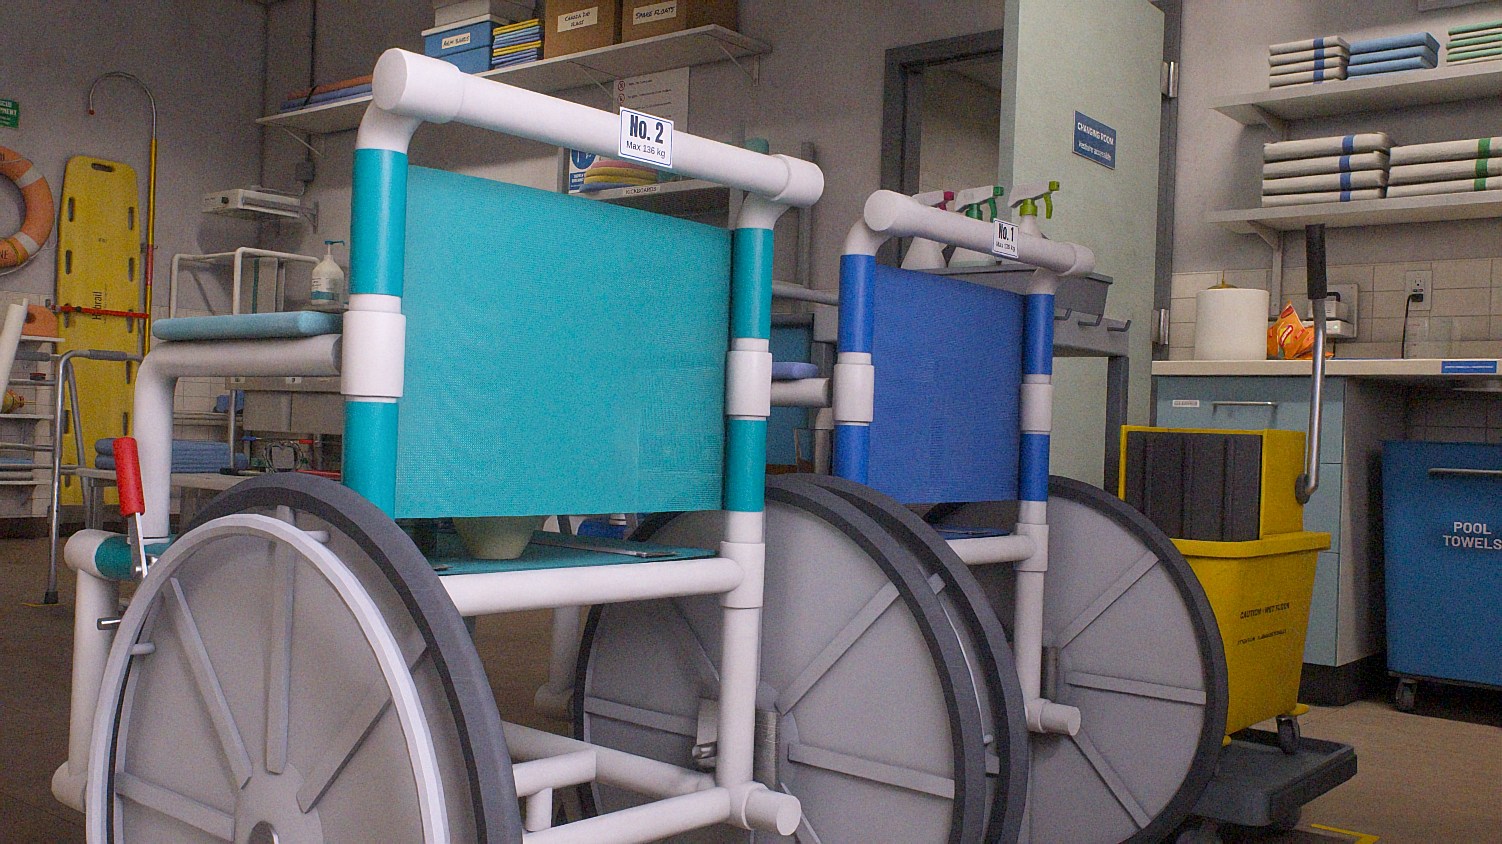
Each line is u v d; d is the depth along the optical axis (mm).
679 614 1654
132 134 7354
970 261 2606
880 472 1793
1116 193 4194
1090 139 4025
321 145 7567
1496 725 3453
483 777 948
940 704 1412
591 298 1363
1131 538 2041
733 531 1511
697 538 1643
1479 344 3903
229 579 1198
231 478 4242
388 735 1037
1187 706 1981
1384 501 3587
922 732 1425
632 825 1388
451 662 976
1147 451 2404
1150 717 2015
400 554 1026
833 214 5364
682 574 1433
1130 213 4284
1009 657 1505
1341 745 2392
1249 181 4348
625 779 1610
